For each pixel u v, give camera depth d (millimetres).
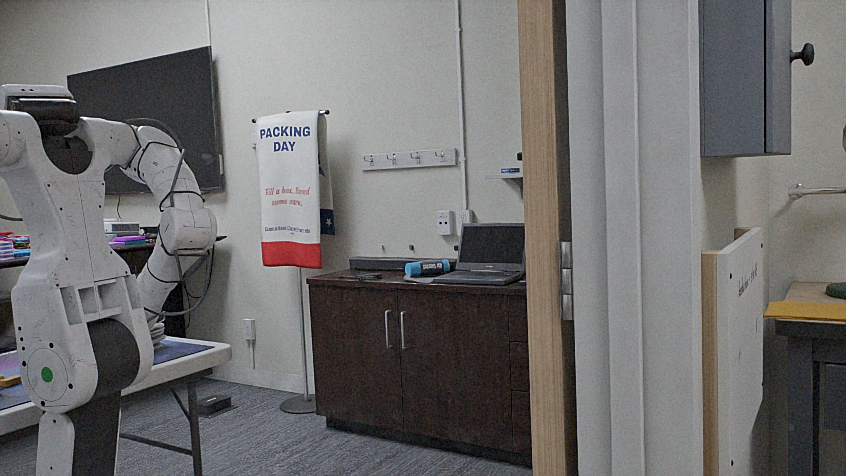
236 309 4140
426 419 2966
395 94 3386
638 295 805
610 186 809
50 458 1347
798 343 1260
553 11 855
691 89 769
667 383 810
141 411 3718
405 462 2881
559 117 890
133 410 3742
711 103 865
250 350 4091
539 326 889
